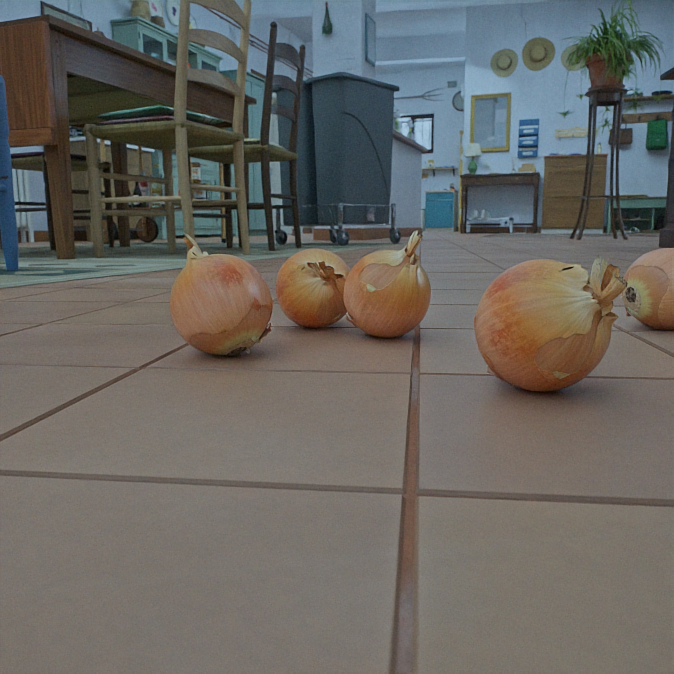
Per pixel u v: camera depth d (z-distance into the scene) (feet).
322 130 10.956
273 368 1.498
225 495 0.787
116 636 0.515
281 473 0.858
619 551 0.645
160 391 1.295
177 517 0.728
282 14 26.631
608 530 0.690
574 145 28.519
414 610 0.556
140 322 2.251
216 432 1.032
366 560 0.631
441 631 0.520
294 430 1.039
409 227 22.088
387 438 0.996
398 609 0.559
